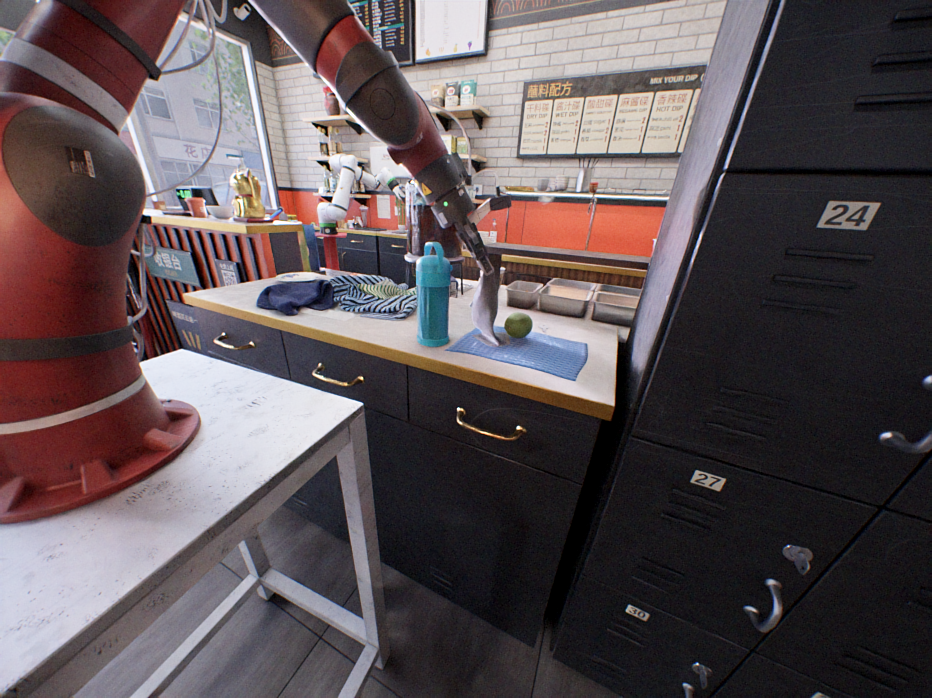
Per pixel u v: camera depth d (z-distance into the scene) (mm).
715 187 380
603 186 2545
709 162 405
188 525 314
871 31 284
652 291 620
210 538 316
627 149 2372
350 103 418
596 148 2450
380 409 761
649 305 615
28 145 271
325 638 927
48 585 260
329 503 1055
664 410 487
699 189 424
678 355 451
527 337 749
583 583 702
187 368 594
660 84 2166
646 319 609
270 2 363
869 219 326
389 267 3264
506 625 877
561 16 2272
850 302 355
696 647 633
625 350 840
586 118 2408
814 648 527
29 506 312
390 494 879
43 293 283
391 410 745
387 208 3450
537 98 2491
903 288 334
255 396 522
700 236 393
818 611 501
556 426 569
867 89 297
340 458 539
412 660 891
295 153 3698
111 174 309
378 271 3354
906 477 397
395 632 948
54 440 321
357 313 849
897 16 273
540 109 2510
